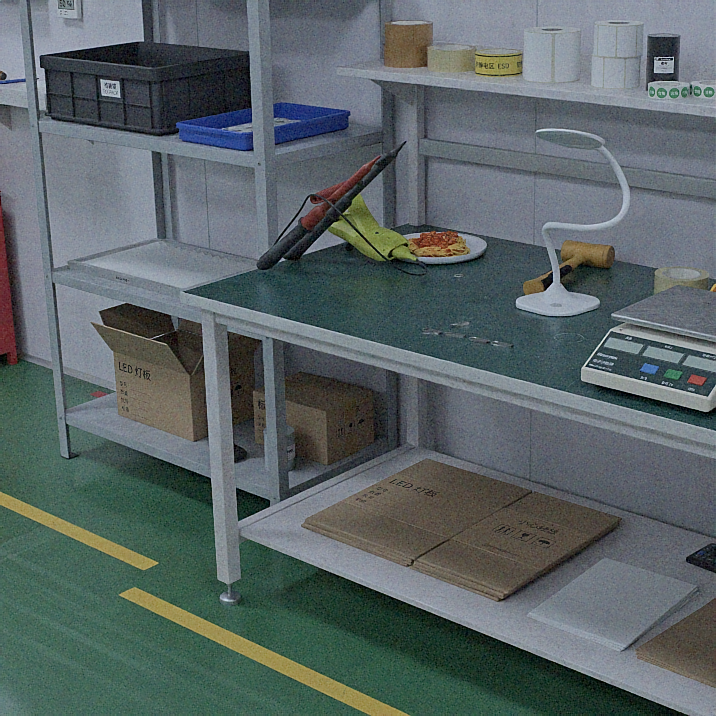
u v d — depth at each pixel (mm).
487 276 3203
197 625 3286
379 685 3033
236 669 3105
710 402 2366
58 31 4488
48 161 4697
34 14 4548
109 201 4535
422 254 3328
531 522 3265
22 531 3767
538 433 3619
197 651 3179
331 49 3749
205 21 4036
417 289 3120
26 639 3242
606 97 2898
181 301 3150
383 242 3280
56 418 4524
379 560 3177
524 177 3444
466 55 3230
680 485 3372
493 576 3027
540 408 2604
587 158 3311
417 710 2940
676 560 3141
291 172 3963
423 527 3254
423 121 3572
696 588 3000
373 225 3330
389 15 3558
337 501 3471
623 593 2978
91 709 2969
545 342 2768
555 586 3045
